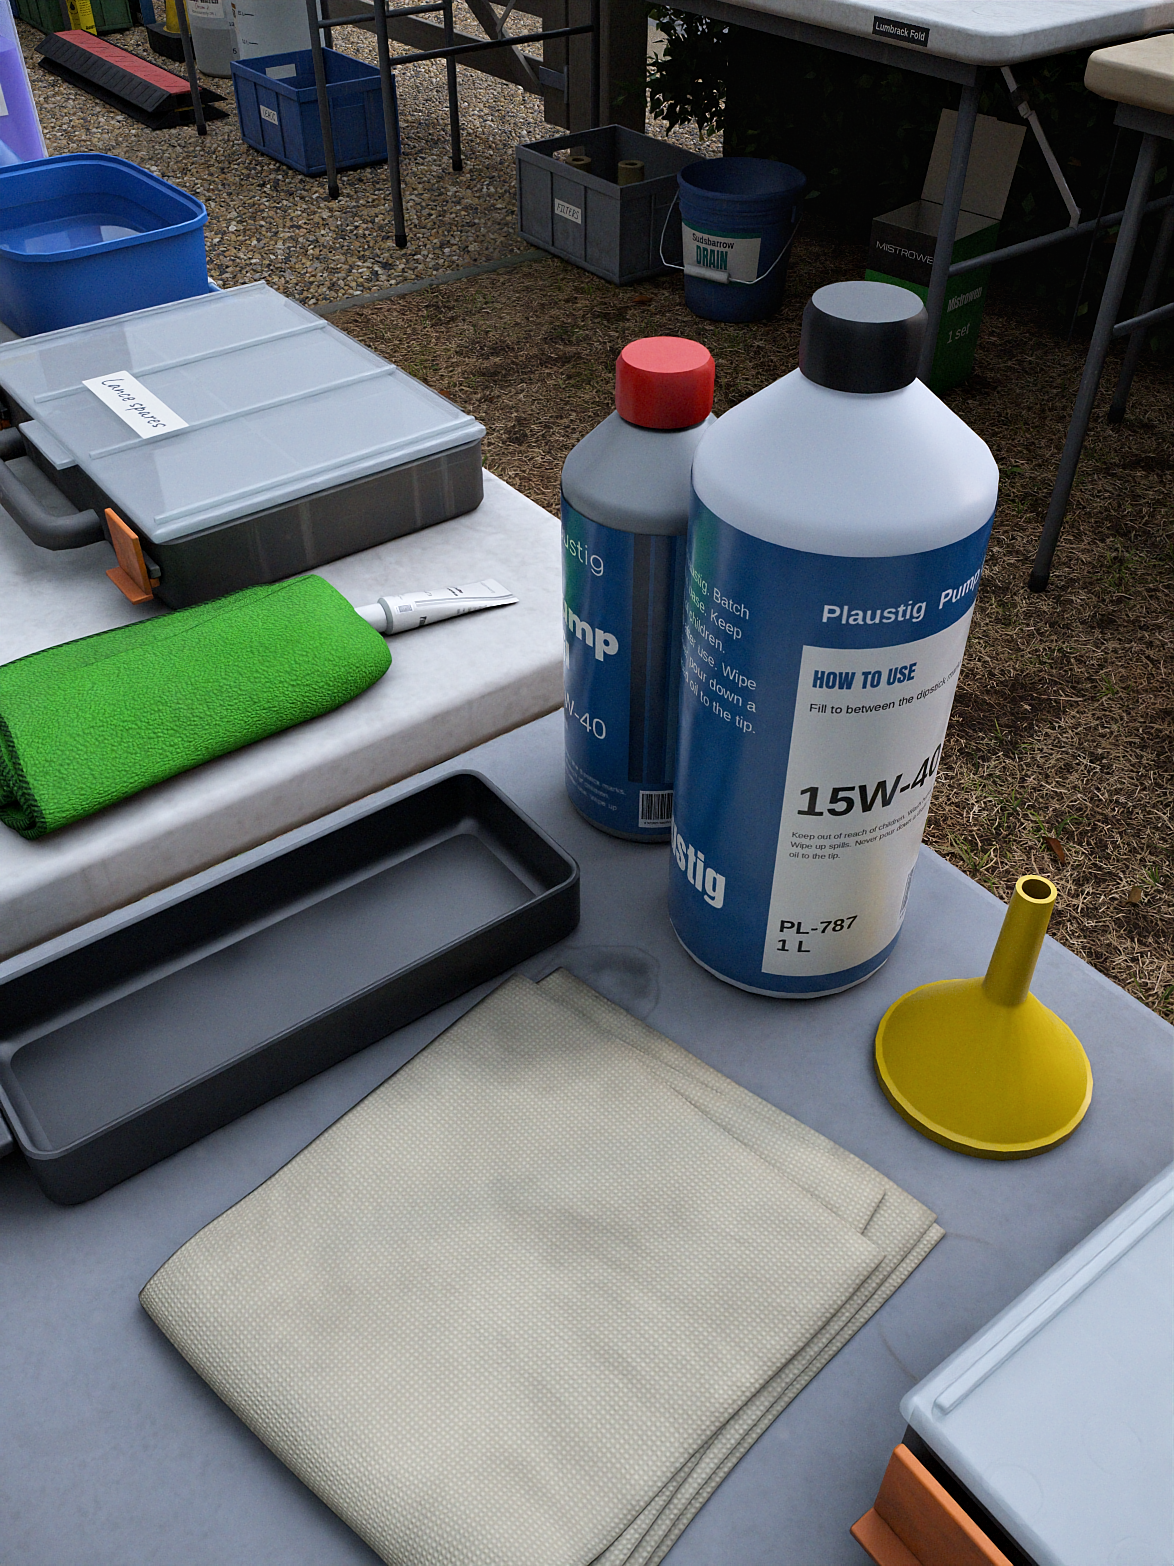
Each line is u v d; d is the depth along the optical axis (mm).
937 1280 383
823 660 363
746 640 370
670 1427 344
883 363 335
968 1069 412
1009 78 2078
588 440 444
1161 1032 451
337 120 3584
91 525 692
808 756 386
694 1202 394
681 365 416
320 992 461
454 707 630
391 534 729
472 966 455
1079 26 1750
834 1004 461
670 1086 426
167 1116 400
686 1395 350
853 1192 399
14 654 653
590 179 2927
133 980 463
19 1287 382
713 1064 441
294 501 682
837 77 3032
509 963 467
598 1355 359
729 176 2878
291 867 483
